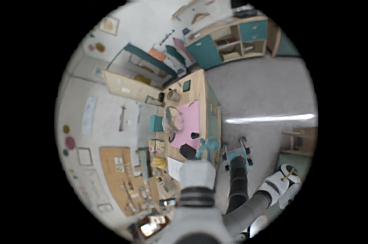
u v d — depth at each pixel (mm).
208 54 912
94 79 603
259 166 534
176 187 415
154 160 537
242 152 536
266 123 588
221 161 982
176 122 411
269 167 408
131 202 926
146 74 1972
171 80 2450
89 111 640
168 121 378
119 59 938
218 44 701
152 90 1416
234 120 957
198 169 101
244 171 318
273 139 472
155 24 407
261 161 536
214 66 1244
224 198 698
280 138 384
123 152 1399
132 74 1633
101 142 914
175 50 1100
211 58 997
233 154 597
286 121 328
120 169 1164
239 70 887
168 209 437
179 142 454
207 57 990
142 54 982
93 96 701
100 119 944
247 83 807
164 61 1518
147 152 2111
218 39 727
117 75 673
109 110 1173
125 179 1186
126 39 489
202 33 538
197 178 85
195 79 433
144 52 1011
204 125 352
